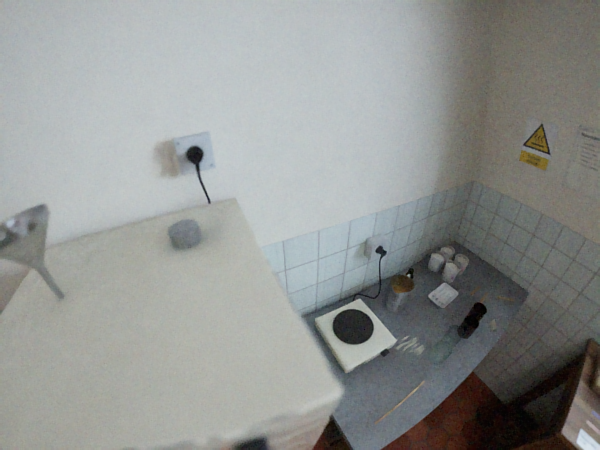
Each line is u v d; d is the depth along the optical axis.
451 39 0.586
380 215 0.838
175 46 0.369
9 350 0.159
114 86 0.356
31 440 0.084
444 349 0.675
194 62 0.401
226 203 0.531
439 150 0.817
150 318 0.249
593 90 0.332
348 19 0.458
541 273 0.712
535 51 0.487
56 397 0.132
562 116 0.488
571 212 0.539
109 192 0.449
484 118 0.871
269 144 0.554
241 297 0.280
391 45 0.532
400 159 0.748
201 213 0.495
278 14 0.406
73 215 0.429
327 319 0.830
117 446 0.110
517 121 0.710
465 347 0.653
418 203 0.910
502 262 0.952
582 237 0.495
